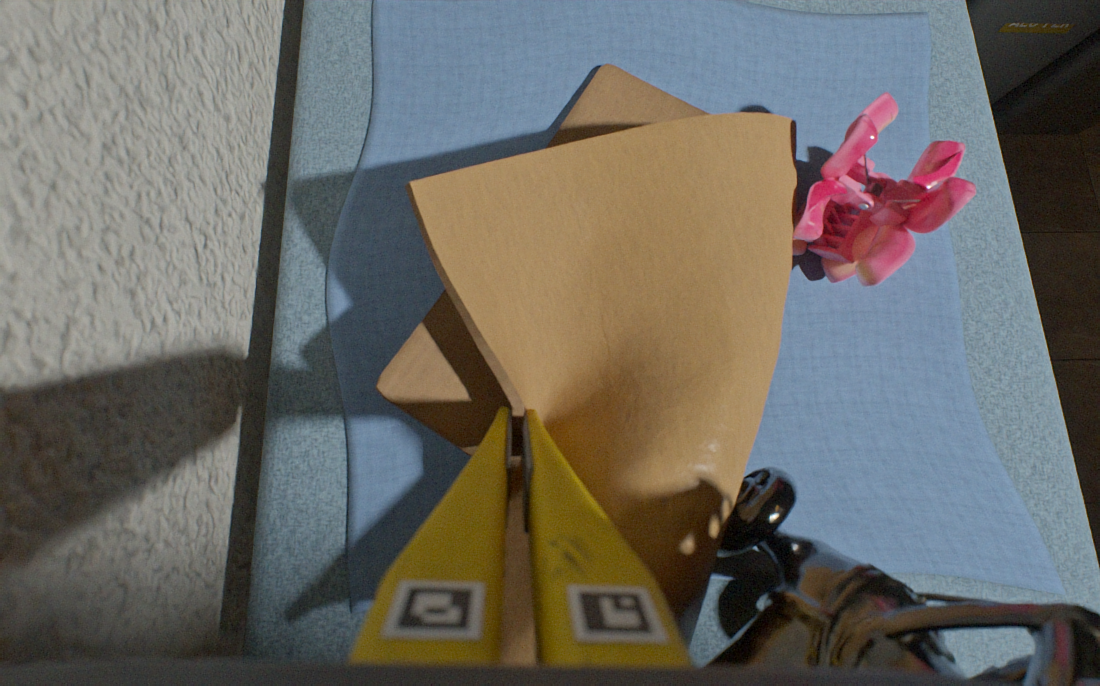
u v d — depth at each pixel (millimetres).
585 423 204
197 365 230
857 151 216
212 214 243
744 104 291
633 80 286
